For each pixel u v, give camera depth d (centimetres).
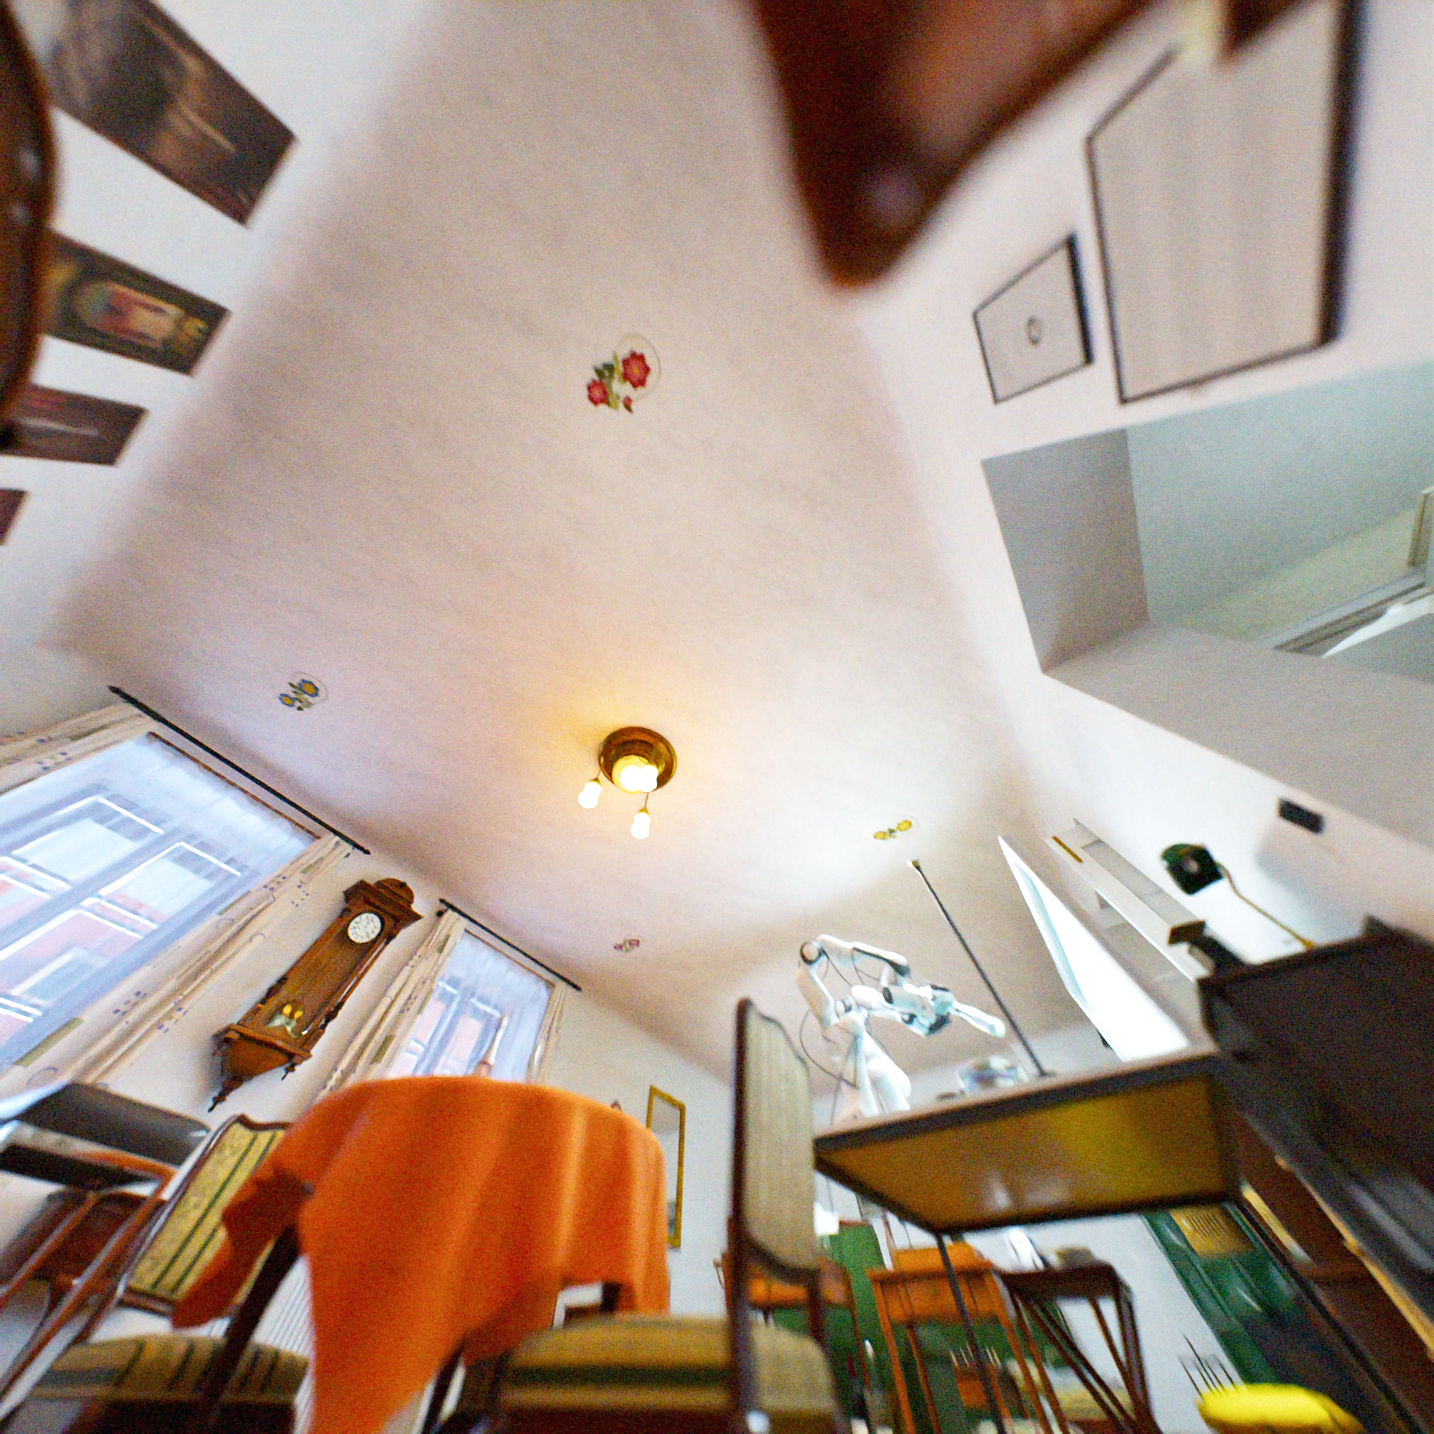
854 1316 194.0
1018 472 134.9
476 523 183.3
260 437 167.0
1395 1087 78.6
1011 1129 112.3
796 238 137.8
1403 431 164.4
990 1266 165.4
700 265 141.4
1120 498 138.6
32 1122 89.6
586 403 161.1
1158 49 55.5
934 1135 115.2
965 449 136.5
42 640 208.2
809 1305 77.5
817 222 23.5
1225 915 148.4
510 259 140.6
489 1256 72.8
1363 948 92.1
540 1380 61.0
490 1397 94.8
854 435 166.1
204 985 193.4
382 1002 246.5
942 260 104.4
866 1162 127.9
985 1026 161.7
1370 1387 179.3
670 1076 425.1
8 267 80.5
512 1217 76.8
